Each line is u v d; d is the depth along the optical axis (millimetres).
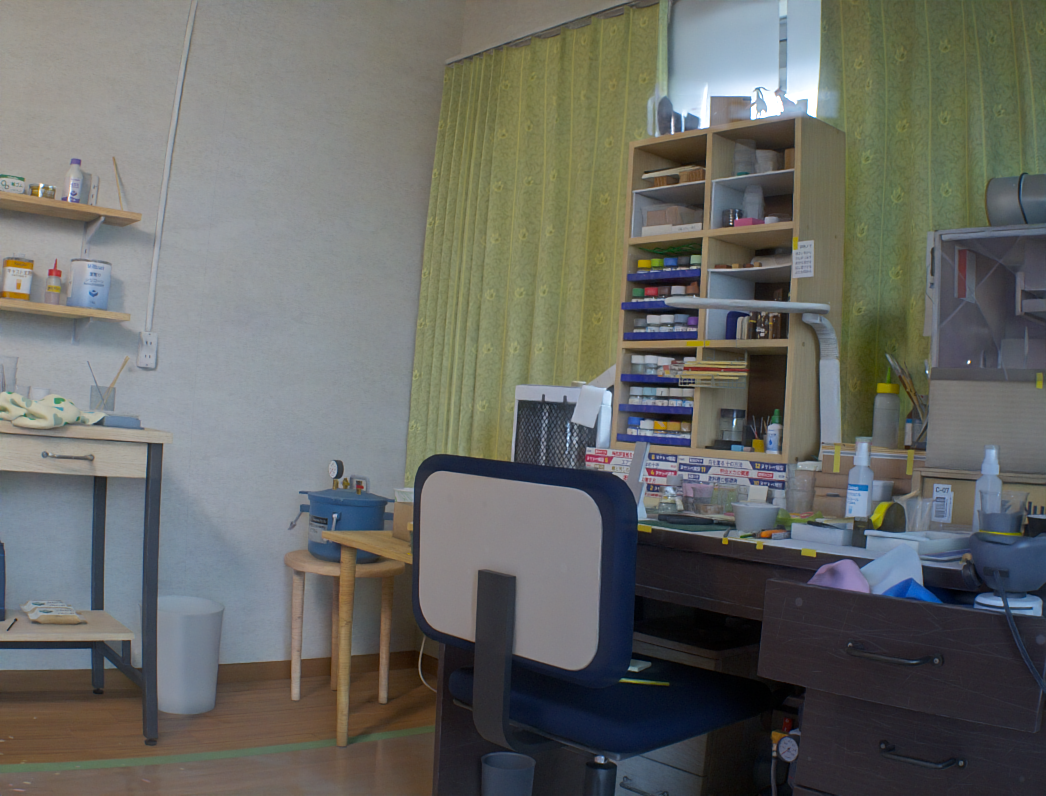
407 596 3225
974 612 982
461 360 3021
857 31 2148
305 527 2978
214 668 2505
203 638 2457
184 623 2422
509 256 2975
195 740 2237
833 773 1205
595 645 1324
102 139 2535
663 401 2059
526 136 2894
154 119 2638
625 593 1314
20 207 2314
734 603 1358
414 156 3242
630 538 1317
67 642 2413
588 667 1337
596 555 1329
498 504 1461
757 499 1793
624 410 2117
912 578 1090
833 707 1221
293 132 2943
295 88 2942
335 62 3034
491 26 3248
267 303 2896
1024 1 1794
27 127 2383
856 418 2018
